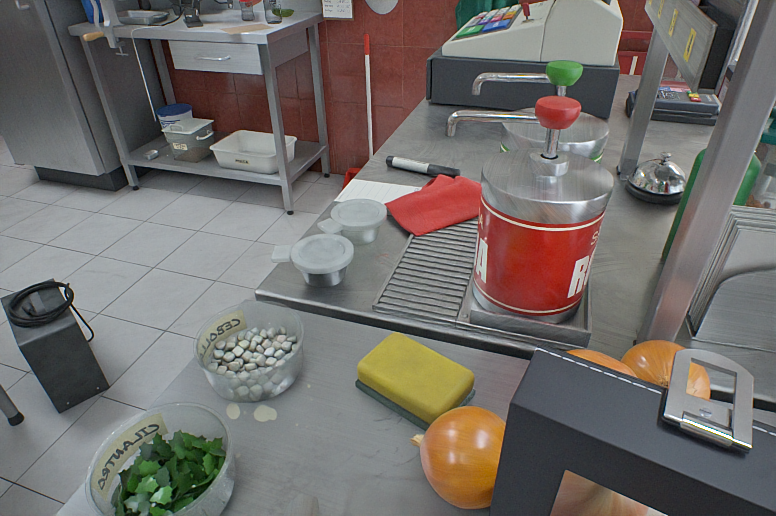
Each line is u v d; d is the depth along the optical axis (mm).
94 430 1513
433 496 369
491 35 1006
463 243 634
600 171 464
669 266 417
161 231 2473
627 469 185
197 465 374
